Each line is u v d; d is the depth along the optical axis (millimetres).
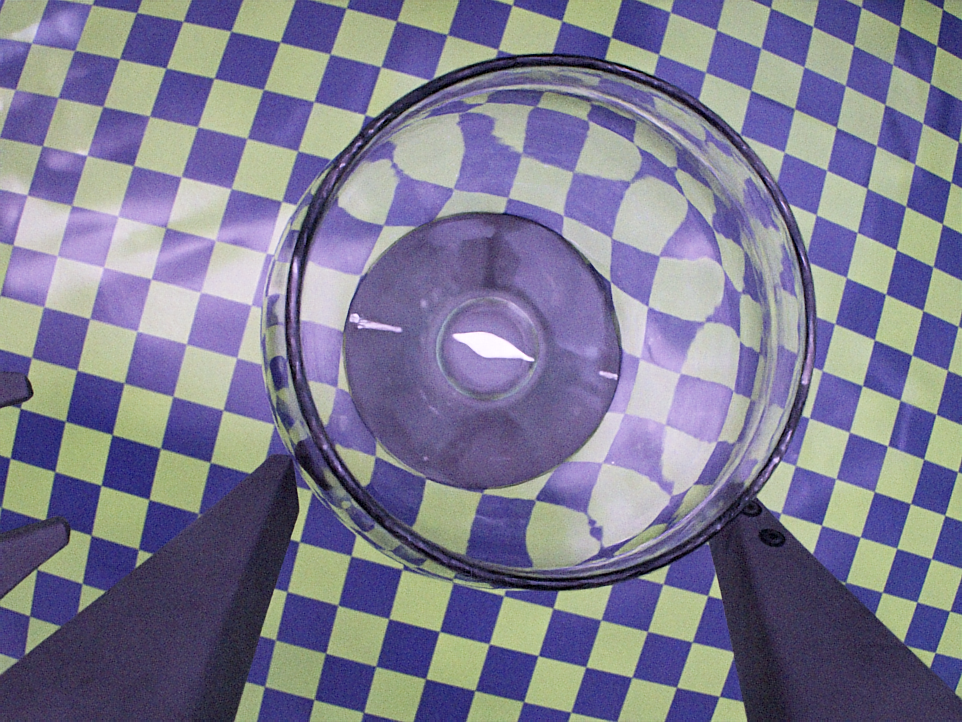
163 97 229
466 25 235
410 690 261
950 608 277
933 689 100
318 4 230
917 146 253
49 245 232
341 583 254
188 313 239
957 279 261
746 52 244
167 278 237
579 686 266
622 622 265
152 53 227
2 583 121
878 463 266
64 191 230
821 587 117
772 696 105
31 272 232
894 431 265
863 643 107
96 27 224
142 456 243
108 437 242
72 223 232
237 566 117
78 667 99
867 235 256
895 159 253
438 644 260
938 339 263
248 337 242
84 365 238
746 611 120
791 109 248
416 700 262
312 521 251
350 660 258
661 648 267
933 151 254
